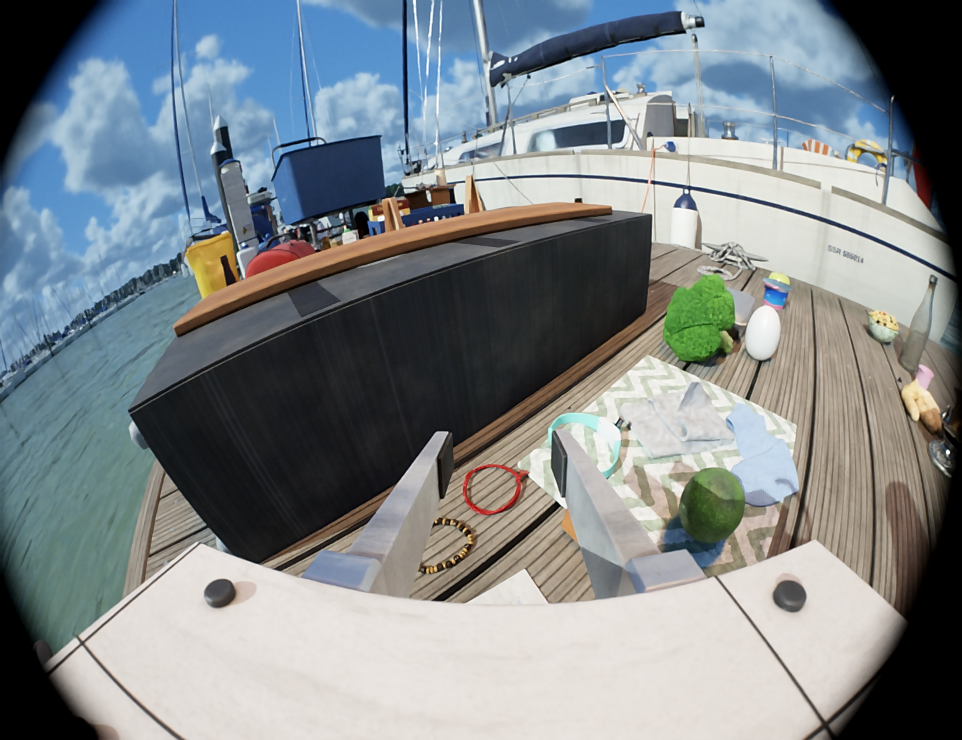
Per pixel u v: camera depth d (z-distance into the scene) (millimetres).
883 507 151
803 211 868
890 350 349
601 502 86
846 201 660
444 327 343
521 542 290
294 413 269
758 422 330
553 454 150
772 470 261
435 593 256
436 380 360
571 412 437
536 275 404
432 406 369
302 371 262
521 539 308
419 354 335
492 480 361
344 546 306
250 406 241
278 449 268
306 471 294
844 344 423
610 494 90
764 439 301
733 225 1201
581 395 465
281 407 259
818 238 856
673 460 327
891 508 141
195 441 215
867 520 156
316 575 56
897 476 160
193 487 221
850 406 291
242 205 2387
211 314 330
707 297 418
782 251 1043
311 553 307
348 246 485
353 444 320
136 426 176
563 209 519
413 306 311
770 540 206
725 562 210
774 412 343
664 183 1396
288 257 988
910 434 183
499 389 432
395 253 416
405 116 5352
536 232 433
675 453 326
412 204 2175
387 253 411
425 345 336
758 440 304
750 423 321
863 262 688
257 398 243
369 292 282
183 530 319
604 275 509
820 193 759
